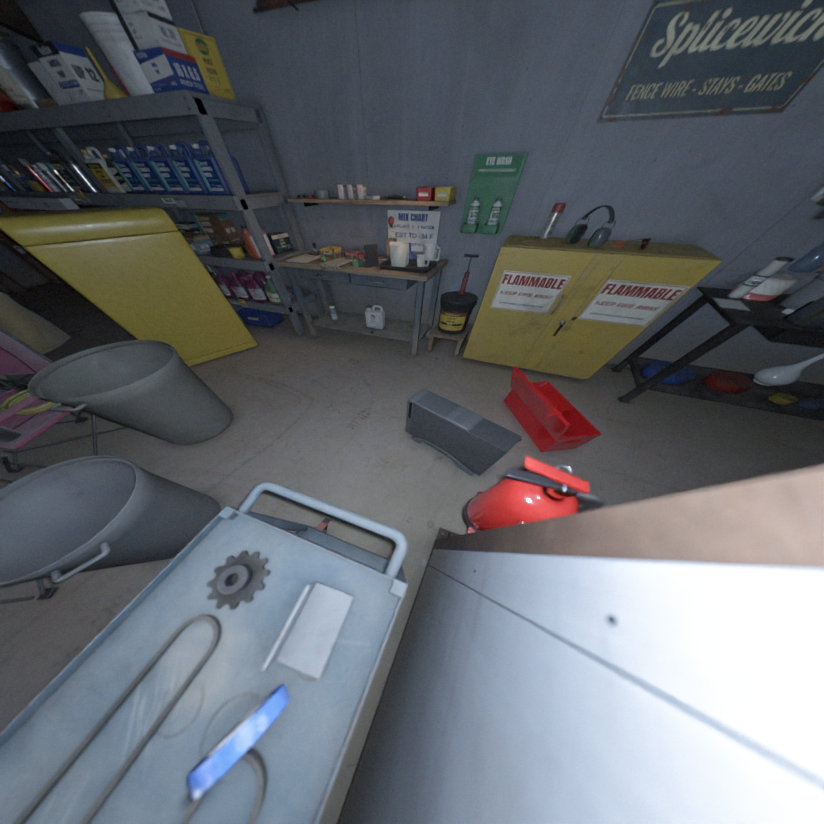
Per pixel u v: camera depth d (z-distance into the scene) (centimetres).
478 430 118.3
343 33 123.7
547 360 201.8
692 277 128.5
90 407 113.8
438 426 133.3
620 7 96.9
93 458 95.2
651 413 183.8
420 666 57.4
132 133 194.3
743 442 163.9
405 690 60.8
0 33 165.5
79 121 155.1
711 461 153.6
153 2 109.5
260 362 237.0
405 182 165.5
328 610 46.1
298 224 214.9
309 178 182.5
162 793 33.0
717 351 188.4
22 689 88.1
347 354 246.0
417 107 136.0
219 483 145.6
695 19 94.1
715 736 11.1
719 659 12.0
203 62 132.9
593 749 15.5
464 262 195.5
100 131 201.3
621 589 18.3
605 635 18.0
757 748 10.4
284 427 176.8
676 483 143.1
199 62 131.9
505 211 160.0
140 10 108.6
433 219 177.6
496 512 53.2
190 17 136.2
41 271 389.7
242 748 29.4
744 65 98.1
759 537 12.3
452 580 62.5
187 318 203.7
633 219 144.4
